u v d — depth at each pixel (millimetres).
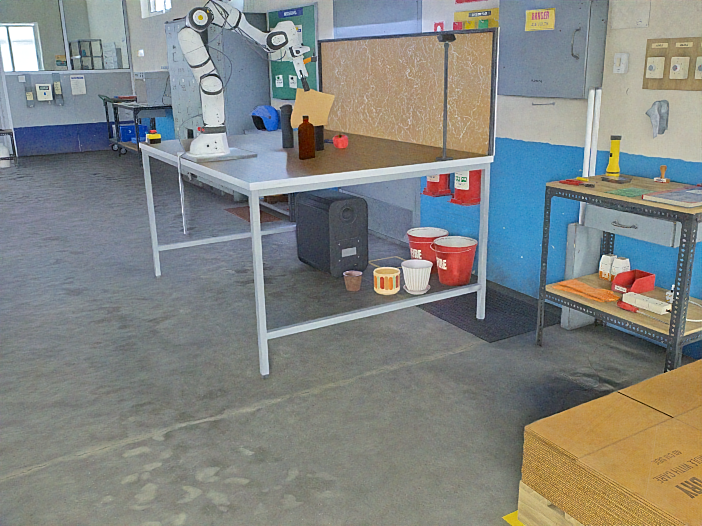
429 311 3835
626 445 1886
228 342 3480
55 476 2378
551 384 2967
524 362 3184
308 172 3031
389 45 4043
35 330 3690
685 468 1777
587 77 3310
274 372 3135
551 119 3692
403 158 3391
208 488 2294
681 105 3031
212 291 4256
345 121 4627
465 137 3586
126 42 11121
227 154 3533
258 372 3138
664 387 2206
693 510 1614
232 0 6587
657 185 3030
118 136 10377
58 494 2278
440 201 4659
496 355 3265
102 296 4206
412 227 5000
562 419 2027
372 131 4356
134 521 2136
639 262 3355
